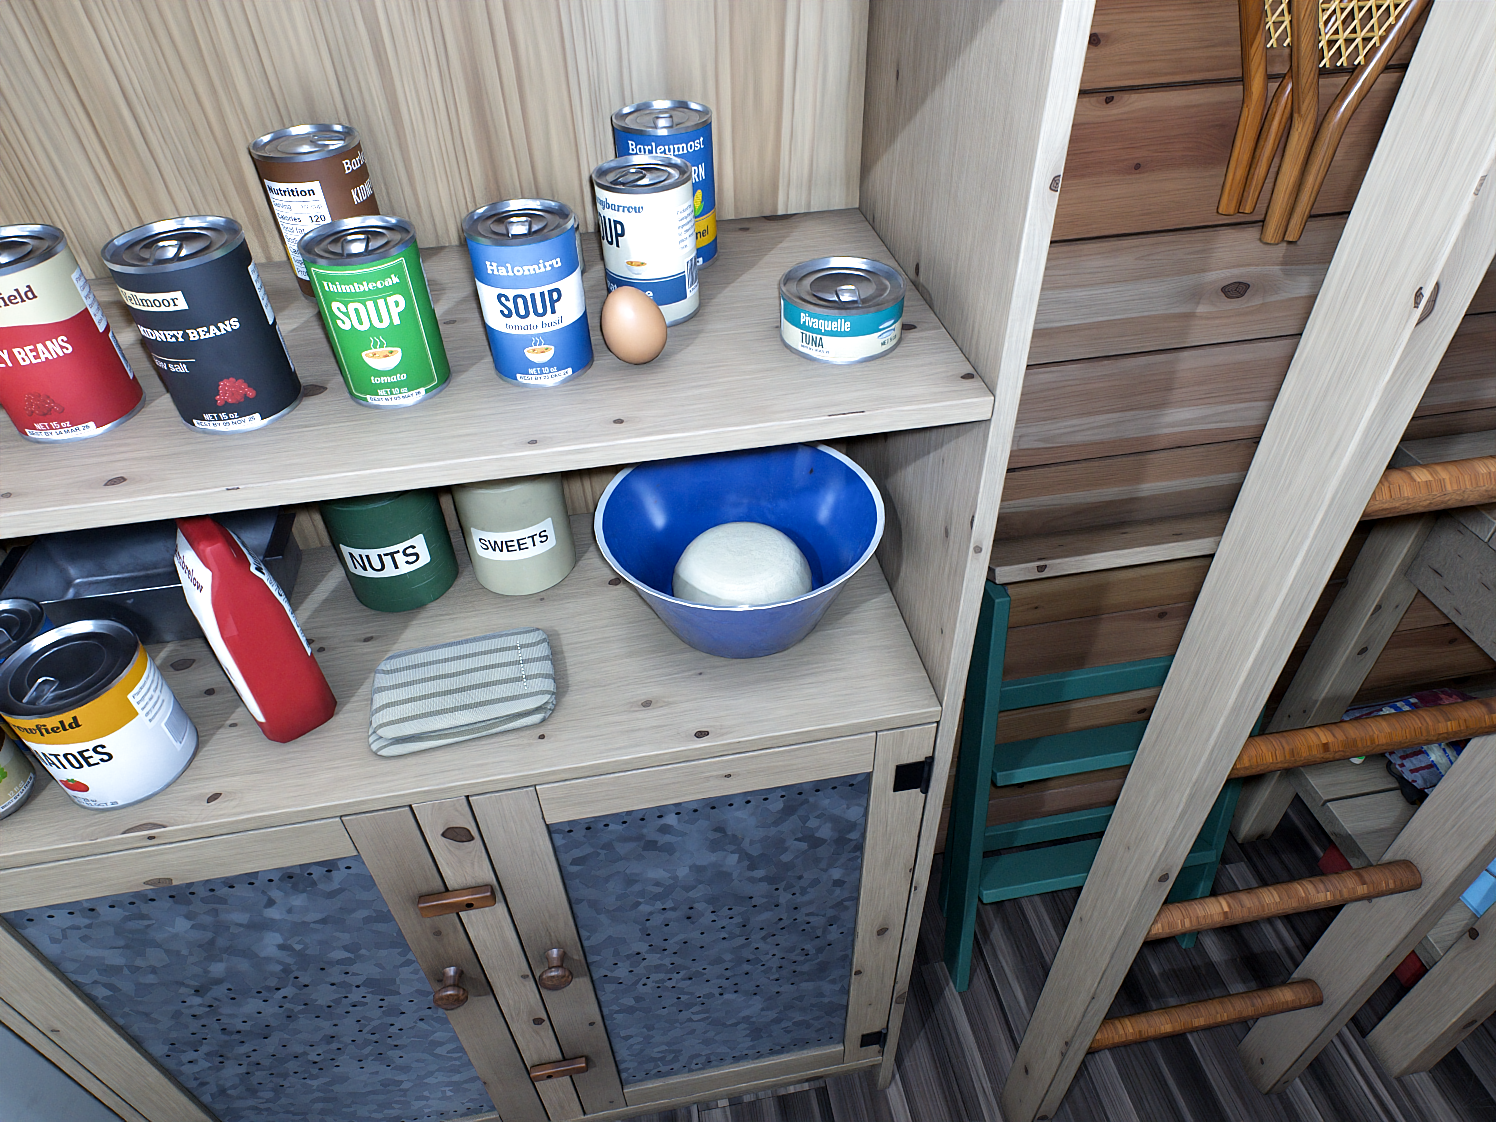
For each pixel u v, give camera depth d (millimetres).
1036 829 1490
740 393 623
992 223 582
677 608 779
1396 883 1003
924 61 657
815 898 1002
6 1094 1022
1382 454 547
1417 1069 1364
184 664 879
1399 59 880
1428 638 1500
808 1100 1373
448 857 831
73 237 769
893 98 731
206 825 748
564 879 897
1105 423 1101
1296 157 784
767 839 913
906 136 714
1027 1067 1223
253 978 914
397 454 580
